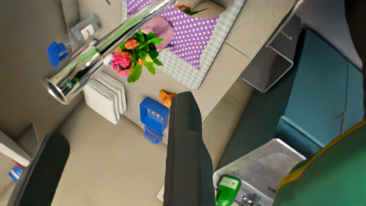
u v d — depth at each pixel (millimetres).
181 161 90
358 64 1143
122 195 1059
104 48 258
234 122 1403
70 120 1161
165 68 695
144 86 872
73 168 1055
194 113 119
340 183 149
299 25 1124
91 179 1055
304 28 1206
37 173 129
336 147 161
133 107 1079
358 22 321
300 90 855
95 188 1041
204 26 497
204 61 583
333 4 1000
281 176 1163
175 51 611
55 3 627
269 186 1125
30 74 713
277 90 1020
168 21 541
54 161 146
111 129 1198
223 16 451
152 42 485
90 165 1085
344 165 142
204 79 656
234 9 425
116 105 981
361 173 128
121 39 277
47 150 144
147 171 1144
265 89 1159
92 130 1168
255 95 1428
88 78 240
